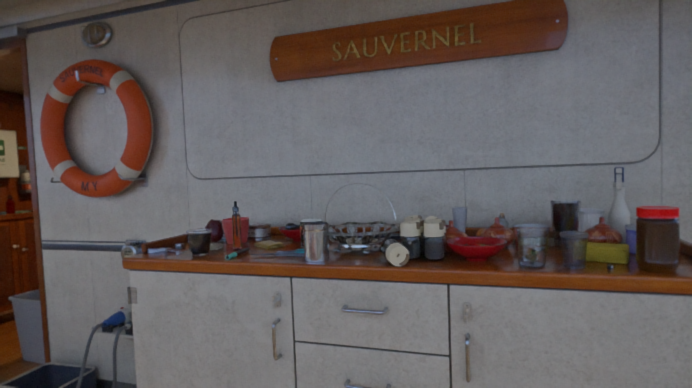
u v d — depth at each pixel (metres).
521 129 1.563
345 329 1.237
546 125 1.536
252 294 1.328
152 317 1.458
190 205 2.051
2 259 3.580
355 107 1.756
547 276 1.047
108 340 2.271
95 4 2.145
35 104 2.329
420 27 1.638
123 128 2.149
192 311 1.404
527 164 1.564
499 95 1.580
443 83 1.640
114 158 2.180
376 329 1.207
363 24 1.707
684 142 1.415
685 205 1.425
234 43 1.914
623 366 1.018
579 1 1.479
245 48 1.898
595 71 1.477
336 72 1.755
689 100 1.403
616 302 1.014
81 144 2.243
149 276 1.451
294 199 1.876
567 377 1.058
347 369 1.243
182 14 1.997
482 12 1.565
